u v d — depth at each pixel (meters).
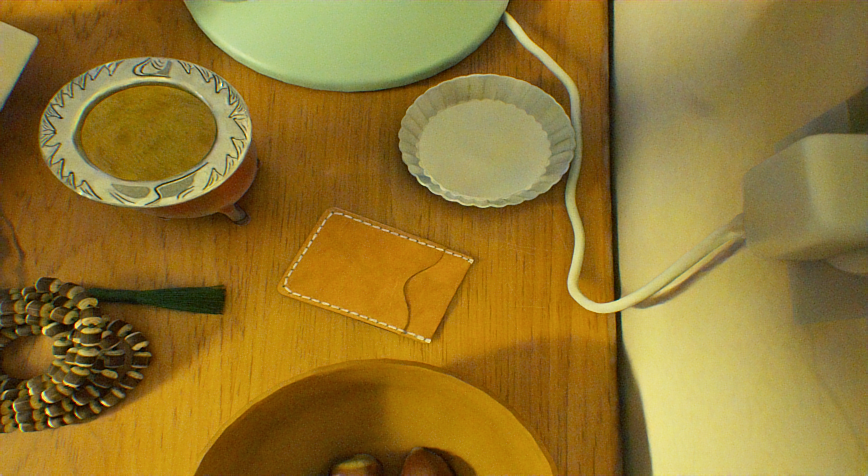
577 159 0.409
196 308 0.379
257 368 0.376
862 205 0.173
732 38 0.280
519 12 0.449
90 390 0.353
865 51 0.197
